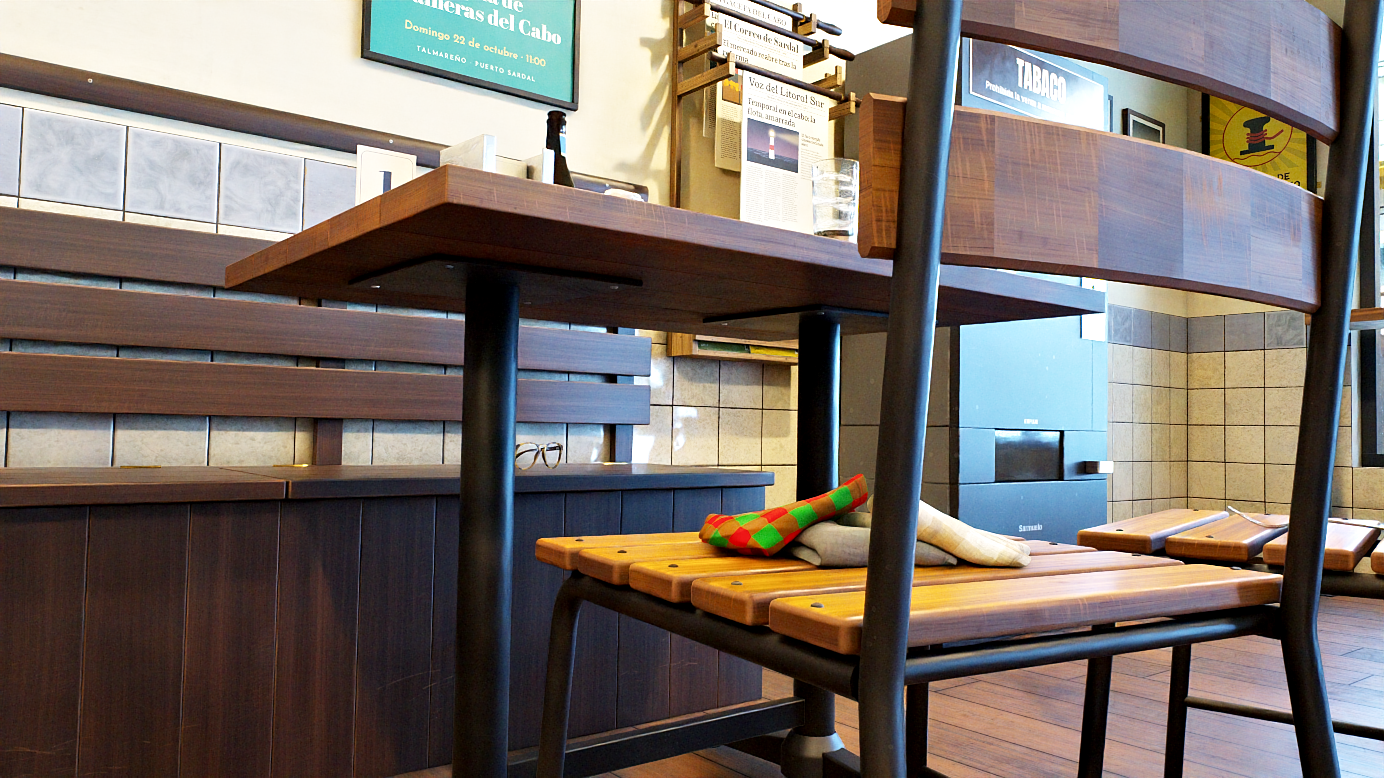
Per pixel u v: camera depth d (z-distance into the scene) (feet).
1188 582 1.973
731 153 7.981
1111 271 1.619
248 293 5.991
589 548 2.389
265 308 5.904
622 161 7.732
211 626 4.467
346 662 4.841
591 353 7.334
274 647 4.635
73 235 5.300
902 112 1.476
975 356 8.116
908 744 3.090
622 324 5.491
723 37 7.954
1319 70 1.913
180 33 5.787
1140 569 2.154
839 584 1.860
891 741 1.457
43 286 5.211
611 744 4.157
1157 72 1.641
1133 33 1.599
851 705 6.427
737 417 8.420
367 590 4.913
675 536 2.635
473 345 3.801
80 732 4.146
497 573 3.772
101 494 4.124
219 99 5.864
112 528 4.232
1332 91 1.958
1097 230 1.603
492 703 3.749
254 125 5.980
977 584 1.893
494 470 3.778
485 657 3.742
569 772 4.027
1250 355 12.892
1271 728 6.094
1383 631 9.290
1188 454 13.464
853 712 6.267
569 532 5.646
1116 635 1.842
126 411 5.438
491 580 3.760
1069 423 8.979
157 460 5.666
